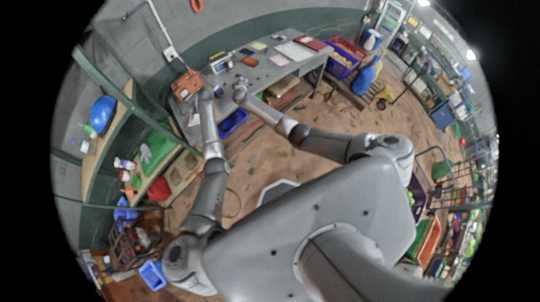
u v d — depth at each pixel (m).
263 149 1.596
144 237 0.769
